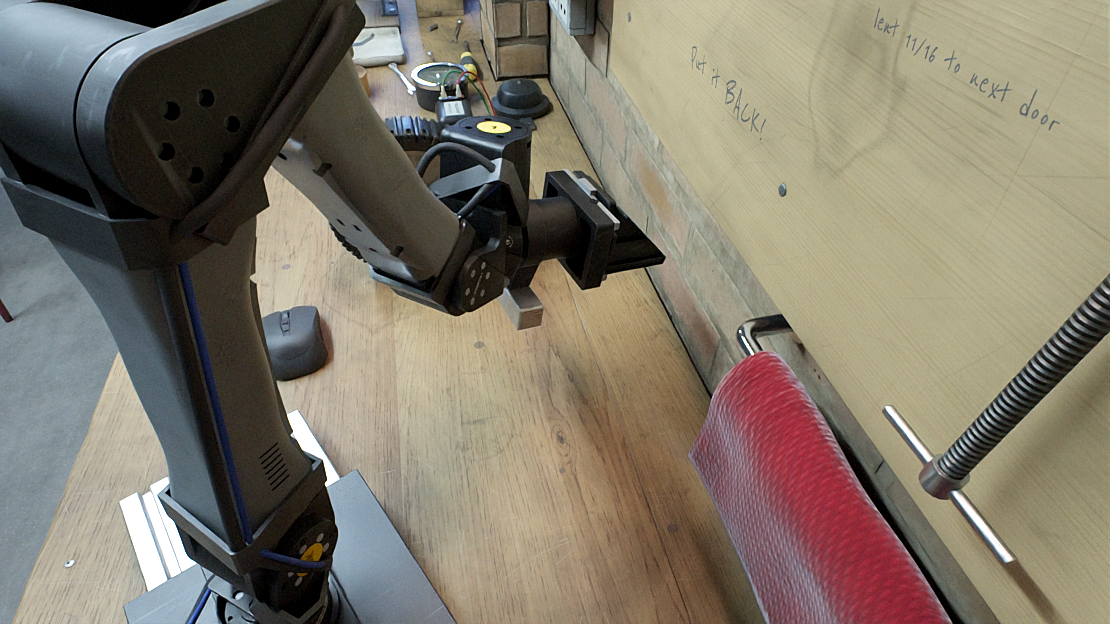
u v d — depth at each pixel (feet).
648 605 1.668
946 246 0.954
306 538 1.176
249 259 0.876
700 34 1.658
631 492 1.912
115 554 1.739
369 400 2.148
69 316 6.530
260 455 1.038
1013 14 0.795
